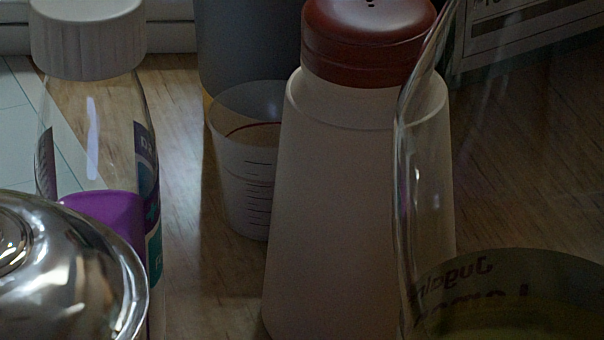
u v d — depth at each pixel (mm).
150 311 523
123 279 450
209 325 566
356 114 508
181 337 561
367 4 508
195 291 581
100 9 483
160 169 641
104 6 484
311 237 527
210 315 570
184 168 641
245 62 622
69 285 433
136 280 457
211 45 632
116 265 451
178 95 683
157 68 700
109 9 483
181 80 692
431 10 508
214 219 614
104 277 442
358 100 506
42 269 434
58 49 484
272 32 610
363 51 497
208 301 576
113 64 486
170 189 630
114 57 485
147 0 697
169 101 680
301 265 534
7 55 709
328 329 537
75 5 485
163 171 640
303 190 523
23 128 665
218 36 626
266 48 615
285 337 550
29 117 671
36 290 428
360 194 514
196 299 577
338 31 499
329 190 517
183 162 644
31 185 634
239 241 603
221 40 625
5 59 708
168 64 703
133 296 452
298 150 520
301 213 527
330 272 528
